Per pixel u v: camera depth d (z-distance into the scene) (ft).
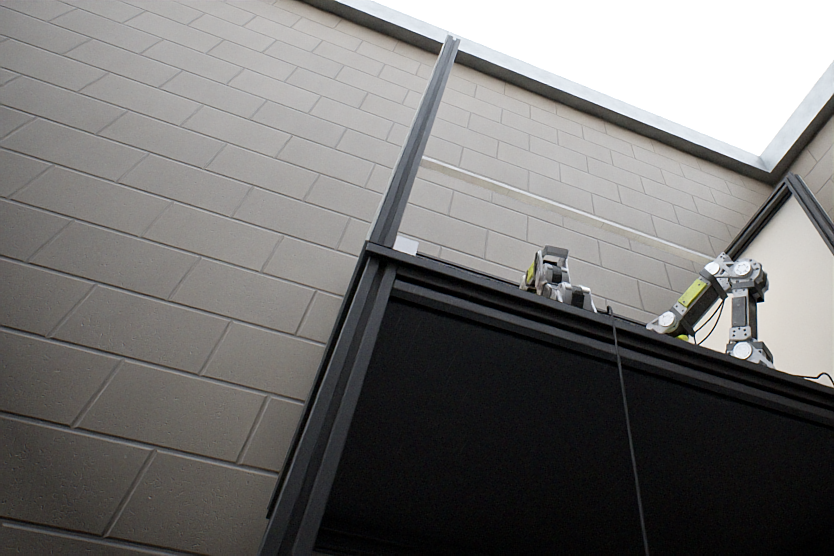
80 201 6.136
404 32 12.627
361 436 3.742
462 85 12.142
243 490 4.603
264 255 6.539
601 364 3.084
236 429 4.946
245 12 10.897
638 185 11.707
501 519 4.300
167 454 4.591
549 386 3.448
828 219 5.737
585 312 3.163
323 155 8.405
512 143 10.991
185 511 4.341
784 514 4.225
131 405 4.768
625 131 13.702
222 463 4.696
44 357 4.794
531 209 9.454
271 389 5.344
